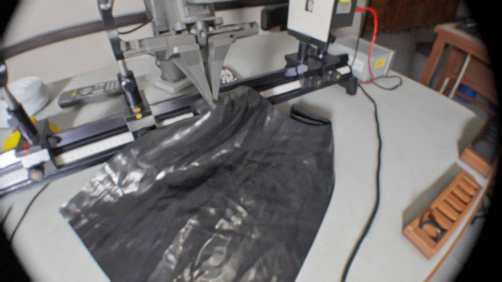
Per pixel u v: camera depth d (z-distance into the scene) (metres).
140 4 1.163
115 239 0.275
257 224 0.282
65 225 0.290
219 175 0.325
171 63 0.549
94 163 0.333
